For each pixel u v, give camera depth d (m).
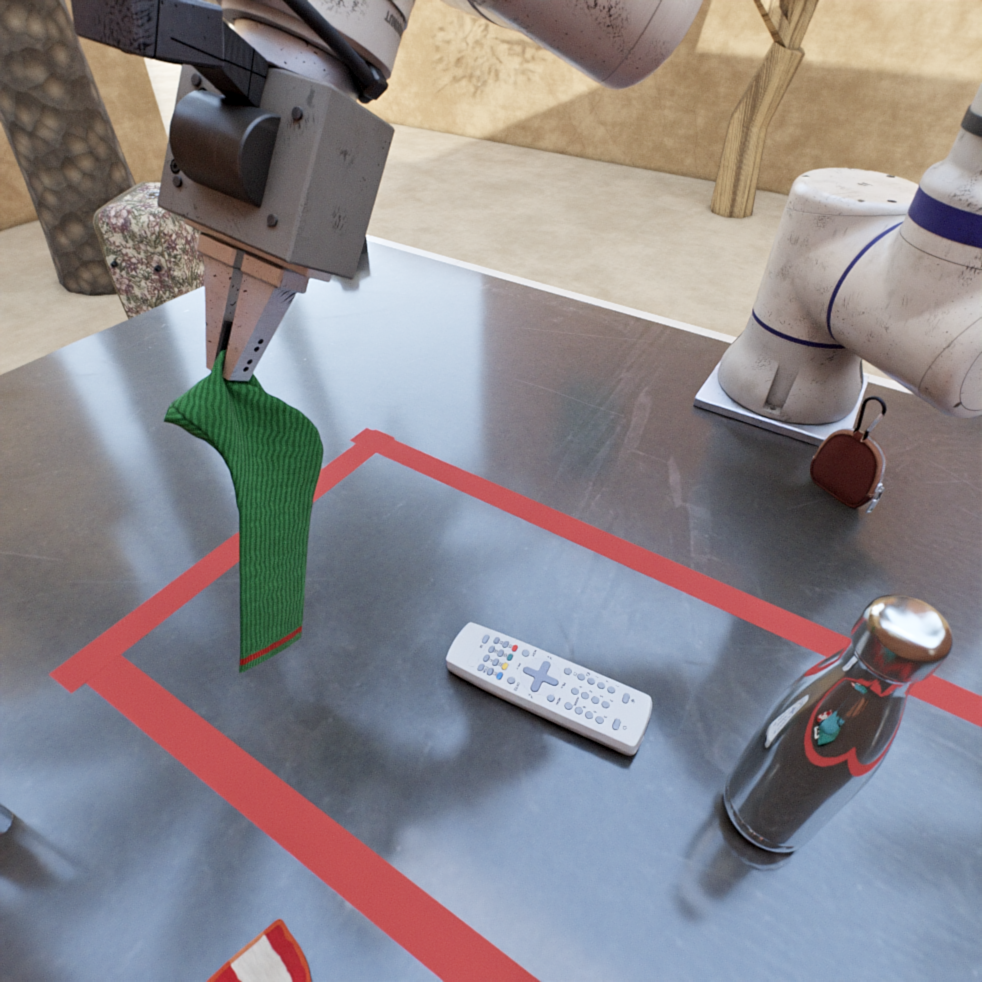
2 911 0.444
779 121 4.353
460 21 5.063
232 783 0.512
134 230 2.247
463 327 1.091
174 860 0.470
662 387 0.964
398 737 0.544
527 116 5.223
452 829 0.490
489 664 0.574
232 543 0.706
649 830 0.493
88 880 0.459
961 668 0.608
